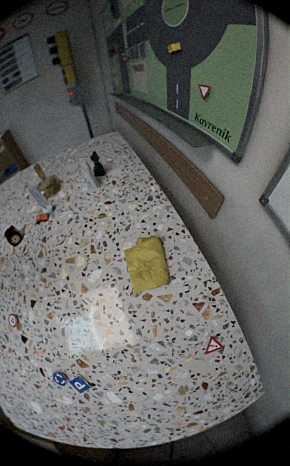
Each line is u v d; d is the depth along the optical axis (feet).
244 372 0.619
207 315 1.012
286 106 0.395
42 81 3.188
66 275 1.304
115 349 0.922
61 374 0.723
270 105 0.499
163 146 2.225
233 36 0.292
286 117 0.440
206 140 1.222
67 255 1.421
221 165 1.271
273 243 0.907
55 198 1.897
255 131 0.733
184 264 1.284
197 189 1.794
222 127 0.977
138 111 2.655
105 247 1.442
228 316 0.972
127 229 1.531
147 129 2.527
